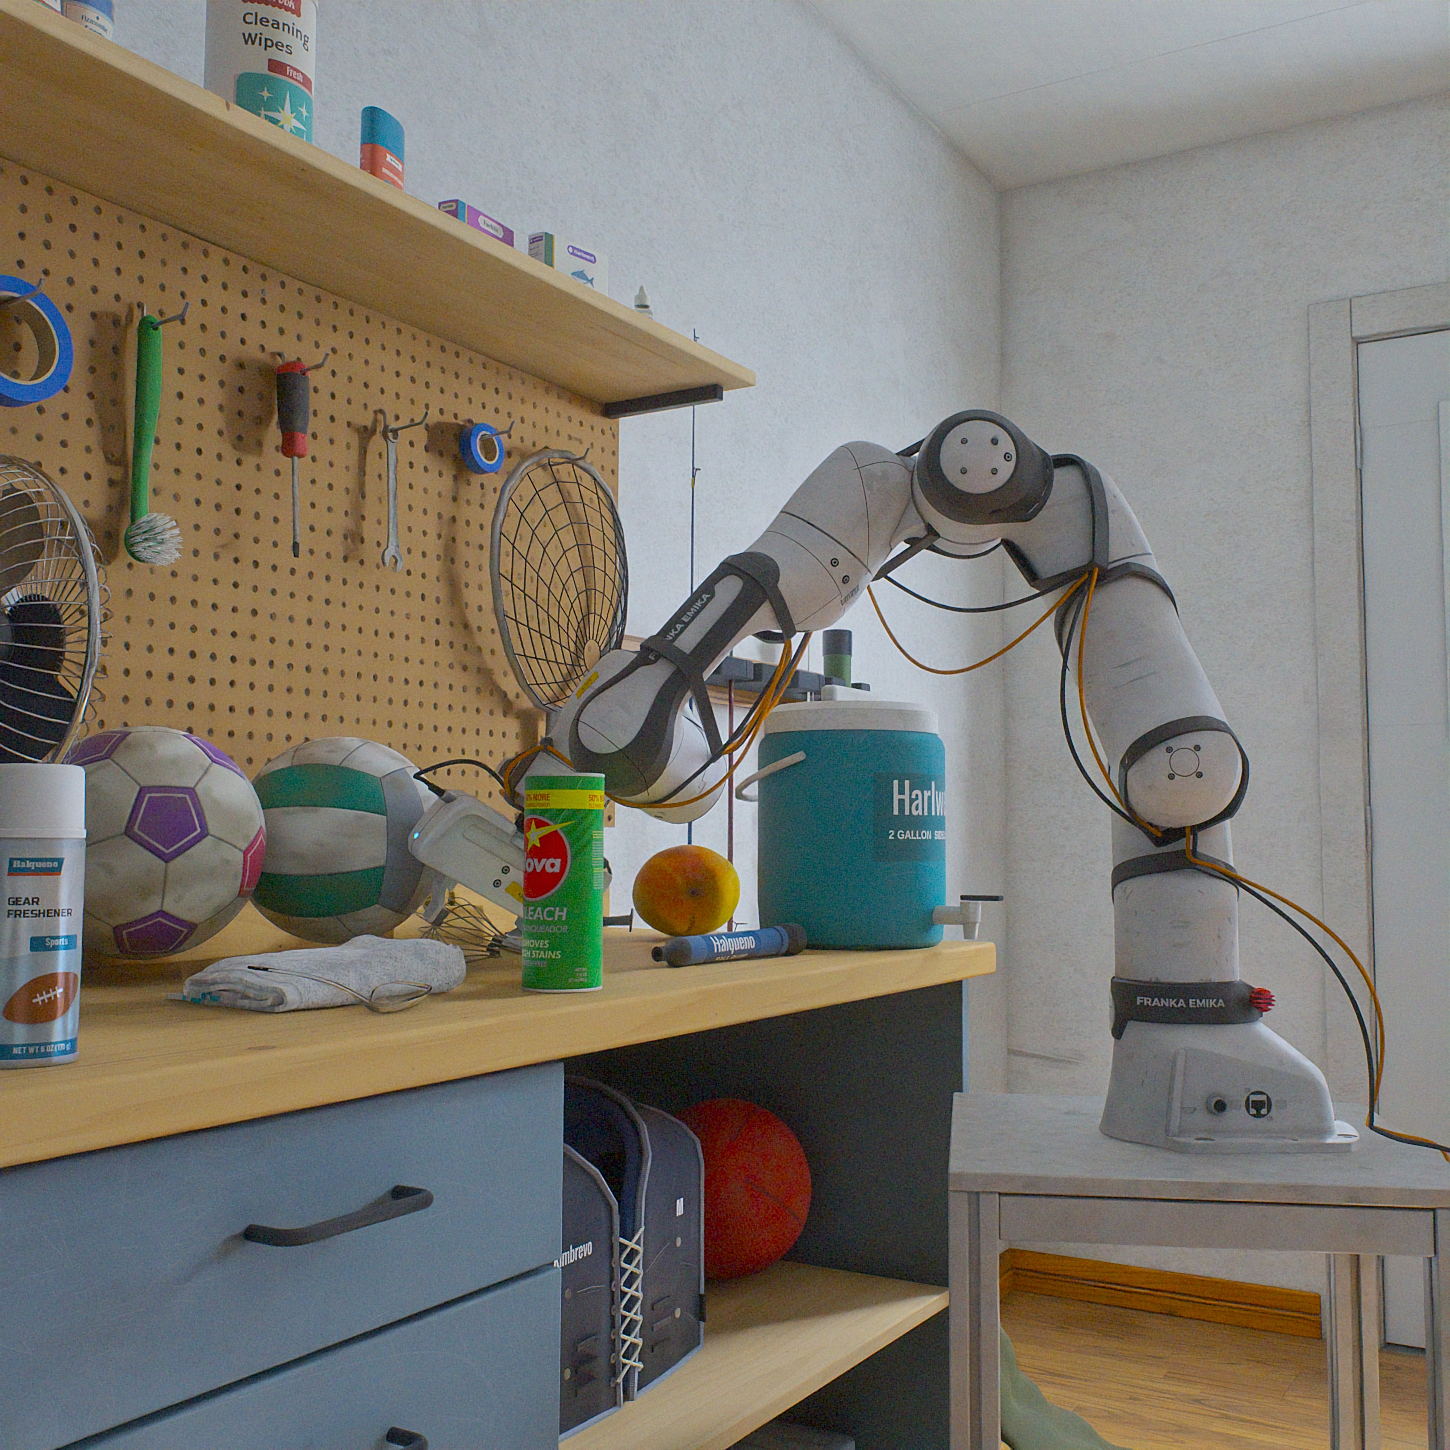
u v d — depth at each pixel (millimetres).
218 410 1586
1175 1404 2725
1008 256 3606
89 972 1405
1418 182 3151
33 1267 777
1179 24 2880
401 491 1814
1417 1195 1182
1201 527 3329
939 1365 1834
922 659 3152
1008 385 3584
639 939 1890
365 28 1833
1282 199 3290
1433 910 3043
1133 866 1406
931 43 2952
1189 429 3358
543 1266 1143
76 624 1435
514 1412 1090
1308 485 3221
